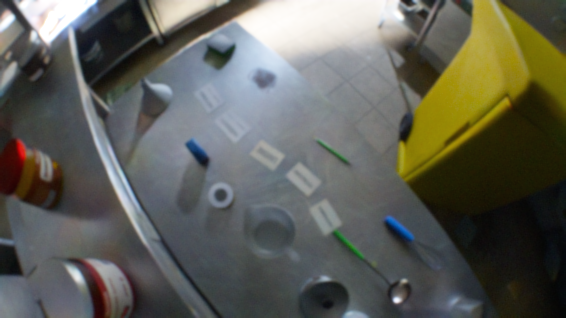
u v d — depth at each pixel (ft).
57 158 1.093
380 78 6.491
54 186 0.942
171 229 2.348
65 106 1.211
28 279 1.497
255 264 2.257
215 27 7.121
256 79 2.903
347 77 6.468
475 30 2.669
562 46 2.995
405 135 5.478
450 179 3.857
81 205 1.010
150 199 2.442
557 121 1.514
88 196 1.027
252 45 3.089
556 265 3.761
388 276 2.197
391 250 2.284
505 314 4.109
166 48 6.882
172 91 2.866
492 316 1.889
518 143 2.229
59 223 0.970
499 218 5.152
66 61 1.356
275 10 7.374
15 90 1.318
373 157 2.600
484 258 4.814
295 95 2.833
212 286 2.177
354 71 6.543
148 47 6.943
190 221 2.380
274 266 2.252
